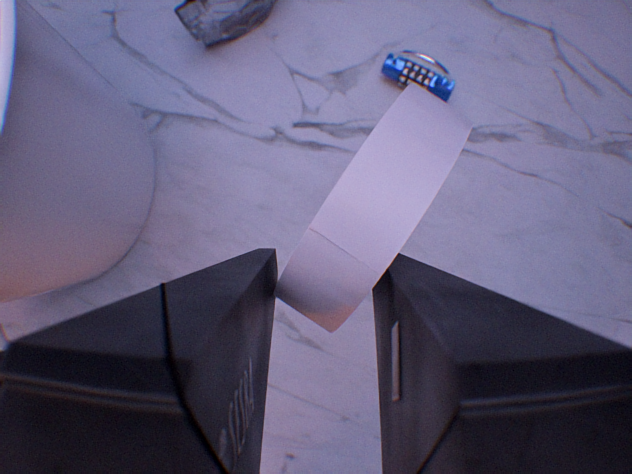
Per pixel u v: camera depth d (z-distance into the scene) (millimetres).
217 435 60
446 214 417
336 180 426
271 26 437
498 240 413
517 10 418
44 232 265
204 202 435
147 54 446
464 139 106
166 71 443
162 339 56
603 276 402
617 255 402
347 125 427
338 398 419
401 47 426
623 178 404
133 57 447
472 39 421
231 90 437
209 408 57
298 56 433
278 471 420
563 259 407
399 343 87
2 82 175
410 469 68
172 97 442
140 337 56
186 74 441
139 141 397
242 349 82
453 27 423
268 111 433
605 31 409
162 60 444
